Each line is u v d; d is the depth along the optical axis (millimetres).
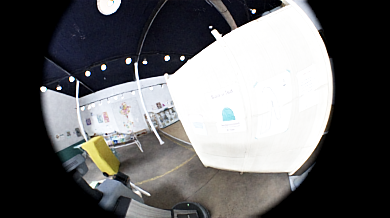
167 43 2967
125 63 2673
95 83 1719
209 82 624
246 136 409
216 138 664
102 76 1963
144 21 1272
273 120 216
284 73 132
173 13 1418
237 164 416
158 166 1132
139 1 446
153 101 5679
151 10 974
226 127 563
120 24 769
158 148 2312
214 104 627
